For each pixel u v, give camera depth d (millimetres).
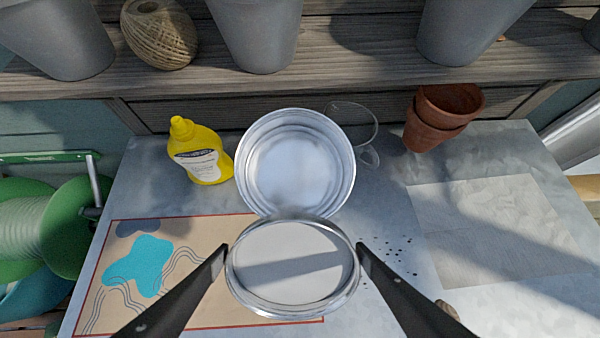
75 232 694
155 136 591
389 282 102
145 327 72
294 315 159
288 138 182
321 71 321
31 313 1032
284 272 152
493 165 547
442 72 319
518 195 510
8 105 564
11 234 662
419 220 484
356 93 519
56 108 578
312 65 327
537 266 441
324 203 177
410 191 516
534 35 358
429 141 457
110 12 363
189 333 393
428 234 470
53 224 632
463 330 70
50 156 720
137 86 311
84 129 640
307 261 148
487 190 516
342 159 179
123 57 337
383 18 382
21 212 686
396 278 101
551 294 419
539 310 407
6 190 733
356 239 467
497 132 593
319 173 179
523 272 436
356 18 382
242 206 501
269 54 286
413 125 446
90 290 424
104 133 673
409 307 84
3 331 1080
